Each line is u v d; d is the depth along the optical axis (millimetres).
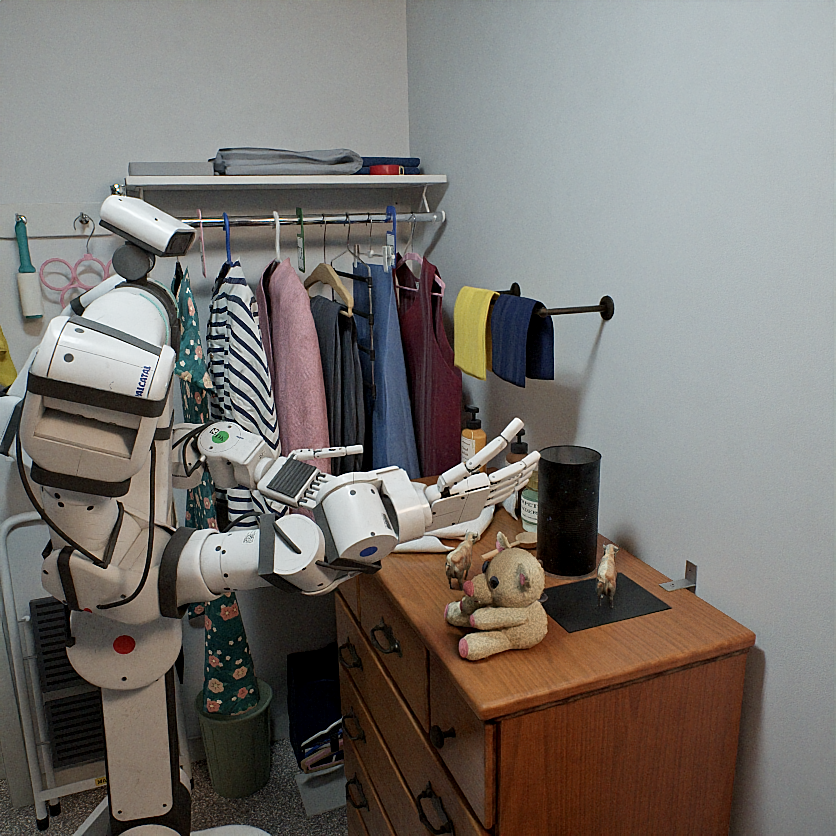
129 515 1015
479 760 986
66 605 1020
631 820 1081
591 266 1371
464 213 1845
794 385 978
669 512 1243
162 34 1850
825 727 994
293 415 1665
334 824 2077
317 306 1886
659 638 1054
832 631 966
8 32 1739
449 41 1814
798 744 1040
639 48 1183
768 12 950
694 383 1152
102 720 1159
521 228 1593
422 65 1982
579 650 1030
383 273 1784
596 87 1297
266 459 1312
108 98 1841
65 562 921
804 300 948
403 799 1354
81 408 838
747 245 1024
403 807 1360
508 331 1370
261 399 1591
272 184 1769
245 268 2051
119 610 954
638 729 1043
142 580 887
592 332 1392
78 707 2075
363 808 1672
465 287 1573
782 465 1011
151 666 1091
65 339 819
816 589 982
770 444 1026
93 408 837
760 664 1090
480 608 1016
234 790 2165
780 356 993
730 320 1069
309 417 1642
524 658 1015
